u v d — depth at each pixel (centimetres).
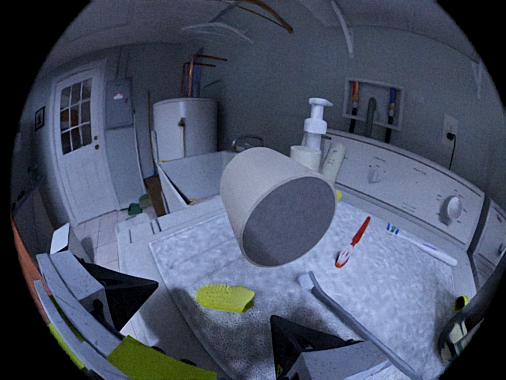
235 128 111.0
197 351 7.5
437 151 31.1
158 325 8.6
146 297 7.6
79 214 110.8
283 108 77.2
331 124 61.9
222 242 19.6
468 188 15.4
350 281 14.4
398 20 15.8
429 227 25.3
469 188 15.1
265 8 35.0
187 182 91.6
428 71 22.0
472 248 12.4
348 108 52.5
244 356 7.6
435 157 32.4
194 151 96.3
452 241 18.8
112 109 109.0
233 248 18.8
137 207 174.4
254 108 92.0
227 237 20.5
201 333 8.9
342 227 23.7
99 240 105.3
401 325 7.5
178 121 83.0
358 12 23.7
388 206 34.6
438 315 5.6
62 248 37.1
